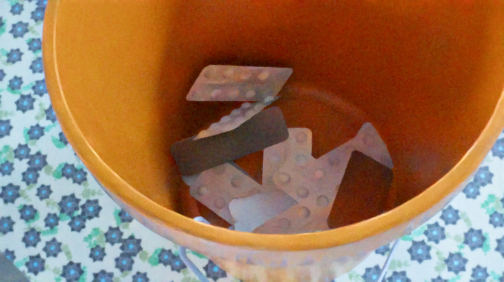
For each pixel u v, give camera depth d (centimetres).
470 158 37.4
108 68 49.9
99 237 65.8
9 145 69.6
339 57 64.1
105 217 66.4
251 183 65.1
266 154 65.9
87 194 67.3
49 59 40.9
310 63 66.4
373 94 64.8
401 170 63.7
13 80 72.2
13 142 69.7
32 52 73.2
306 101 68.9
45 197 67.5
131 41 52.7
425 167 55.1
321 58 65.3
